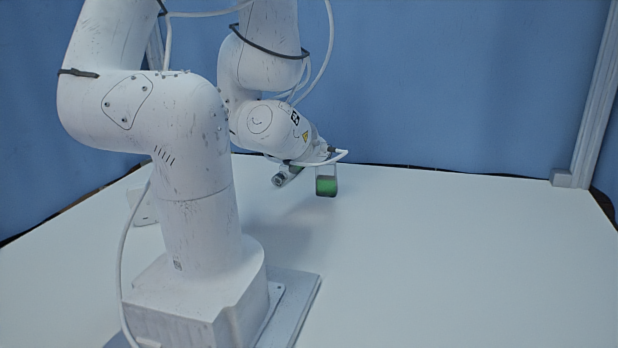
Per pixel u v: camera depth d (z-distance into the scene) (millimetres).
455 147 797
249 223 663
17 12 638
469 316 451
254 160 923
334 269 540
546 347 407
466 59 723
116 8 393
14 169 649
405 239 598
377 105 818
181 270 386
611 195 676
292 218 671
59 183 734
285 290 485
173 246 377
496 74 716
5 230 653
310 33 806
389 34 755
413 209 679
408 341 422
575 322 435
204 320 347
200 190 350
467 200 699
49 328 465
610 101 645
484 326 436
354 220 655
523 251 556
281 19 480
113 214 715
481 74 721
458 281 506
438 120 793
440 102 777
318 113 873
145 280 402
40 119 689
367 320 452
